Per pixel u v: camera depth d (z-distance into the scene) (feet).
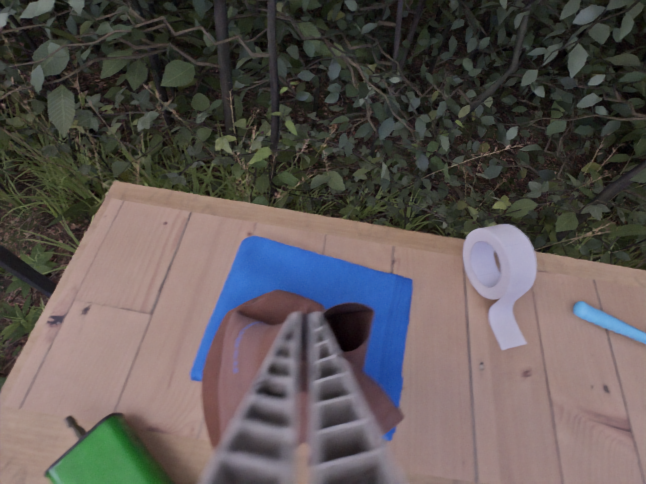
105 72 2.690
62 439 1.121
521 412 1.287
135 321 1.315
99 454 1.013
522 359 1.383
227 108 3.400
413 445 1.202
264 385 0.368
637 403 1.341
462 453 1.204
